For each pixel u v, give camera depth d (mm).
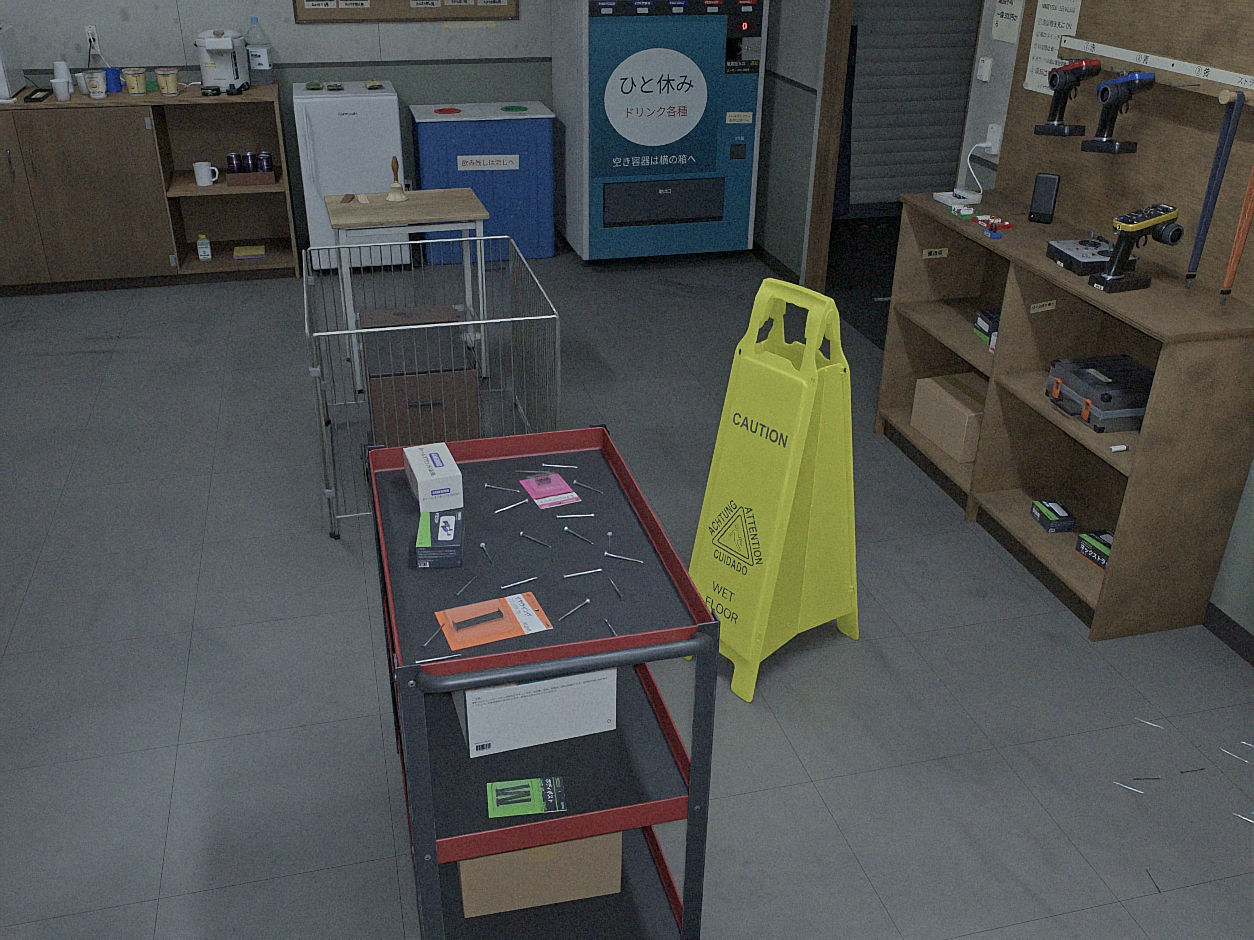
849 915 2165
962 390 3716
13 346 4687
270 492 3611
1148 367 3102
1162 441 2693
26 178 4992
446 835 1709
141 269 5288
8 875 2227
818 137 5016
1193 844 2335
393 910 2163
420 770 1570
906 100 6327
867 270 5728
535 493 1998
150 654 2859
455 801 1772
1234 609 2910
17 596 3080
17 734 2590
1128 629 2963
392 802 2414
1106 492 3333
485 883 1944
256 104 5538
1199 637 2975
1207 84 2668
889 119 6348
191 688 2742
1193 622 3013
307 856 2279
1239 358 2634
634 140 5344
